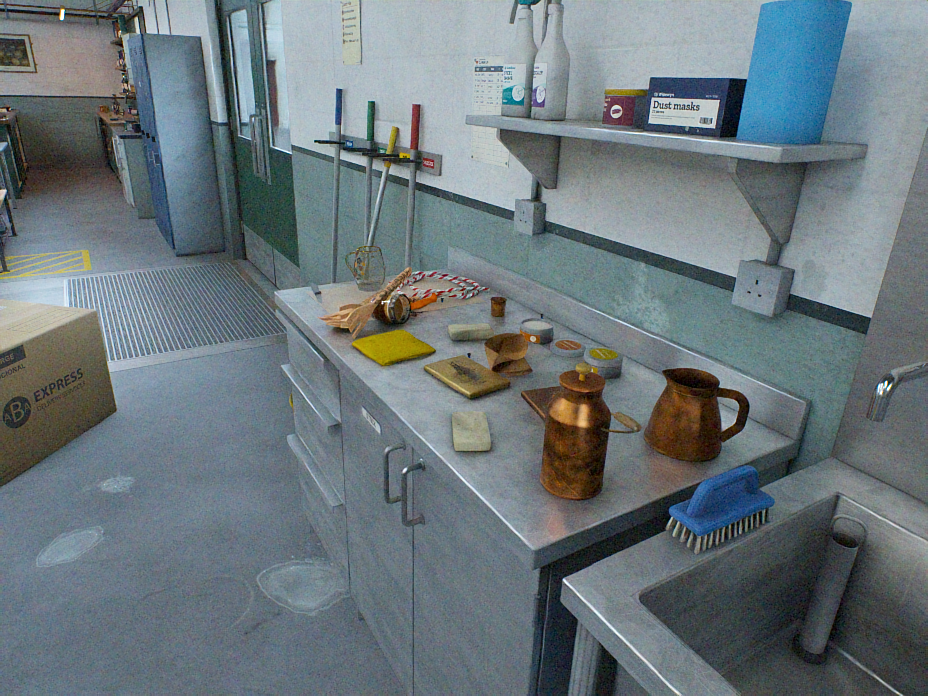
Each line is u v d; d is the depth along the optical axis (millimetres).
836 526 1013
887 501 986
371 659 1745
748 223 1182
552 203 1664
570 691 873
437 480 1155
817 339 1106
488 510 951
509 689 1050
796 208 1093
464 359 1416
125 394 3155
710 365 1285
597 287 1570
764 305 1133
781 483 1022
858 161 997
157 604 1905
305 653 1757
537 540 877
